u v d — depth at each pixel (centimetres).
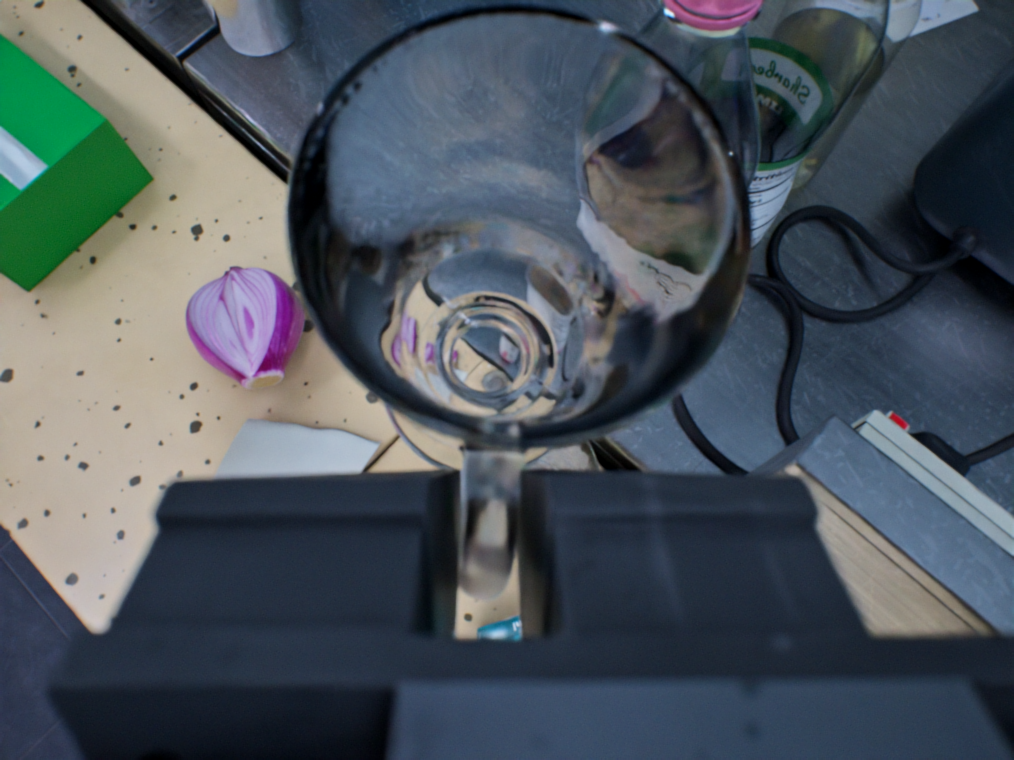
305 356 51.5
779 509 7.0
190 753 5.7
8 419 50.3
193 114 57.8
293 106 55.5
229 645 5.6
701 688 5.3
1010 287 50.2
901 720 5.1
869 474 31.3
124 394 50.8
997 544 30.4
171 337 52.0
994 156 43.4
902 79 55.5
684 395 48.2
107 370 51.3
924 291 50.2
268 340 46.1
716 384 48.4
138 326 52.3
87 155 49.9
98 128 49.3
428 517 7.4
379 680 5.3
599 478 7.4
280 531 7.0
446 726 5.0
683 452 47.0
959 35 56.7
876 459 31.5
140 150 56.8
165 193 55.6
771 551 6.9
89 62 59.4
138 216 55.0
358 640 5.6
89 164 50.5
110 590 46.8
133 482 48.9
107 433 49.9
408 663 5.5
